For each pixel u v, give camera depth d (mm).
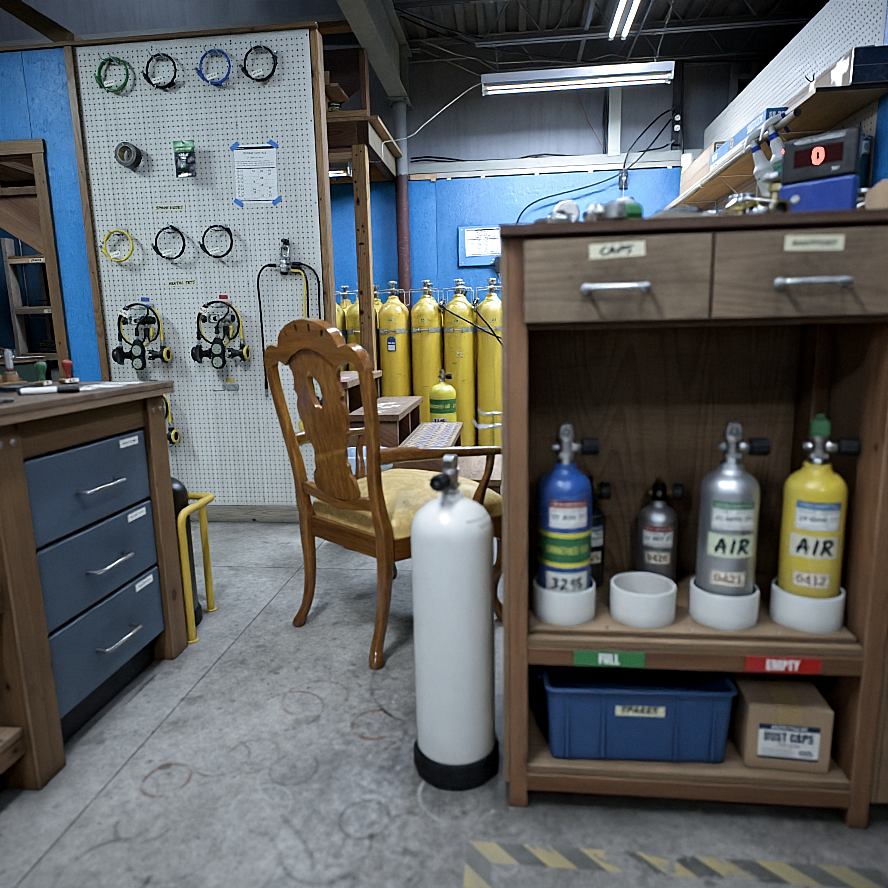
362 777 1478
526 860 1237
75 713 1666
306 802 1403
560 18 4693
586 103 5006
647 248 1129
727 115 4278
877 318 1124
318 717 1712
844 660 1238
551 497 1307
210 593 2374
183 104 3168
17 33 5407
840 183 1300
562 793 1412
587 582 1346
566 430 1312
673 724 1334
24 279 5583
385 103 5176
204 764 1535
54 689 1503
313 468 3426
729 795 1314
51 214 3328
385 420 3440
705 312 1137
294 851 1272
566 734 1352
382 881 1198
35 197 3471
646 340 1547
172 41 3121
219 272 3323
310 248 3222
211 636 2186
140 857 1266
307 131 3124
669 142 4802
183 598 2209
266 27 3038
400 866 1230
